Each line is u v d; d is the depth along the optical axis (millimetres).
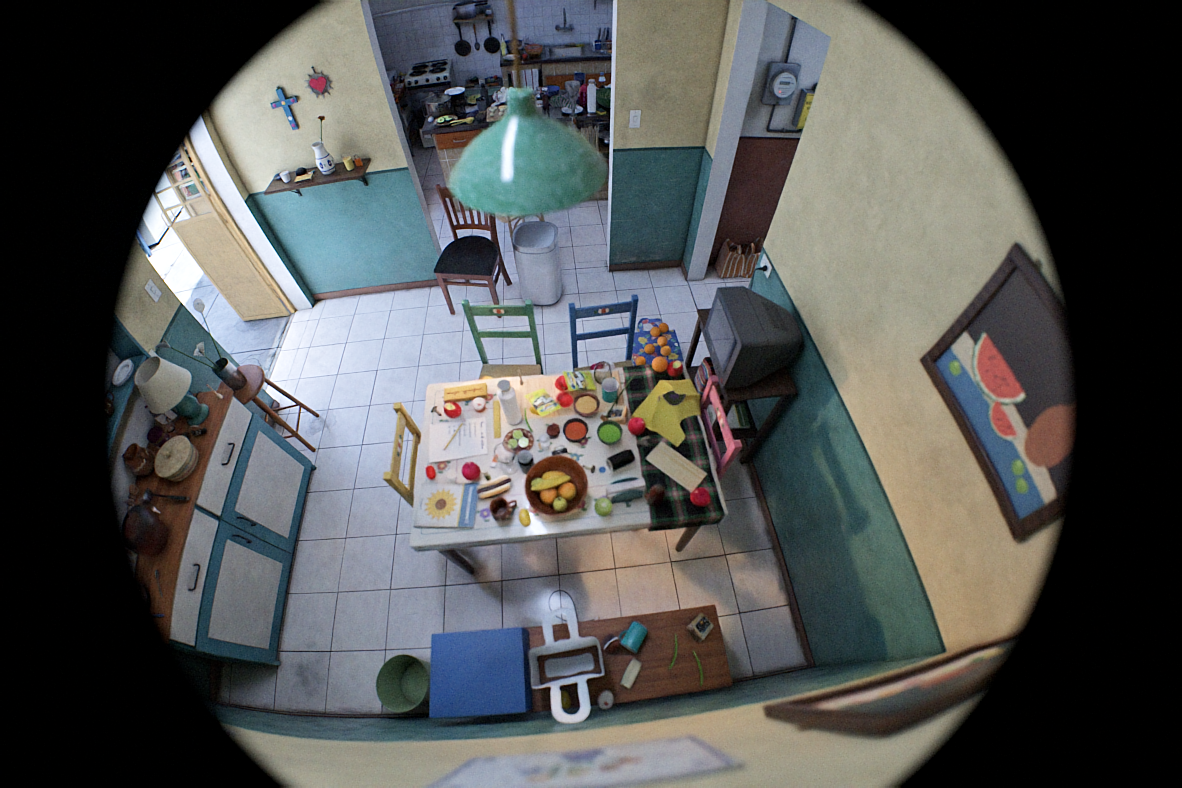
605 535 2419
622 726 1064
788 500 2181
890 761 363
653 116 2609
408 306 3448
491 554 2364
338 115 2344
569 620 1587
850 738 517
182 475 1631
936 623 1194
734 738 697
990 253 928
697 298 3467
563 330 3284
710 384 1878
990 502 1000
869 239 1391
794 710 719
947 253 1072
